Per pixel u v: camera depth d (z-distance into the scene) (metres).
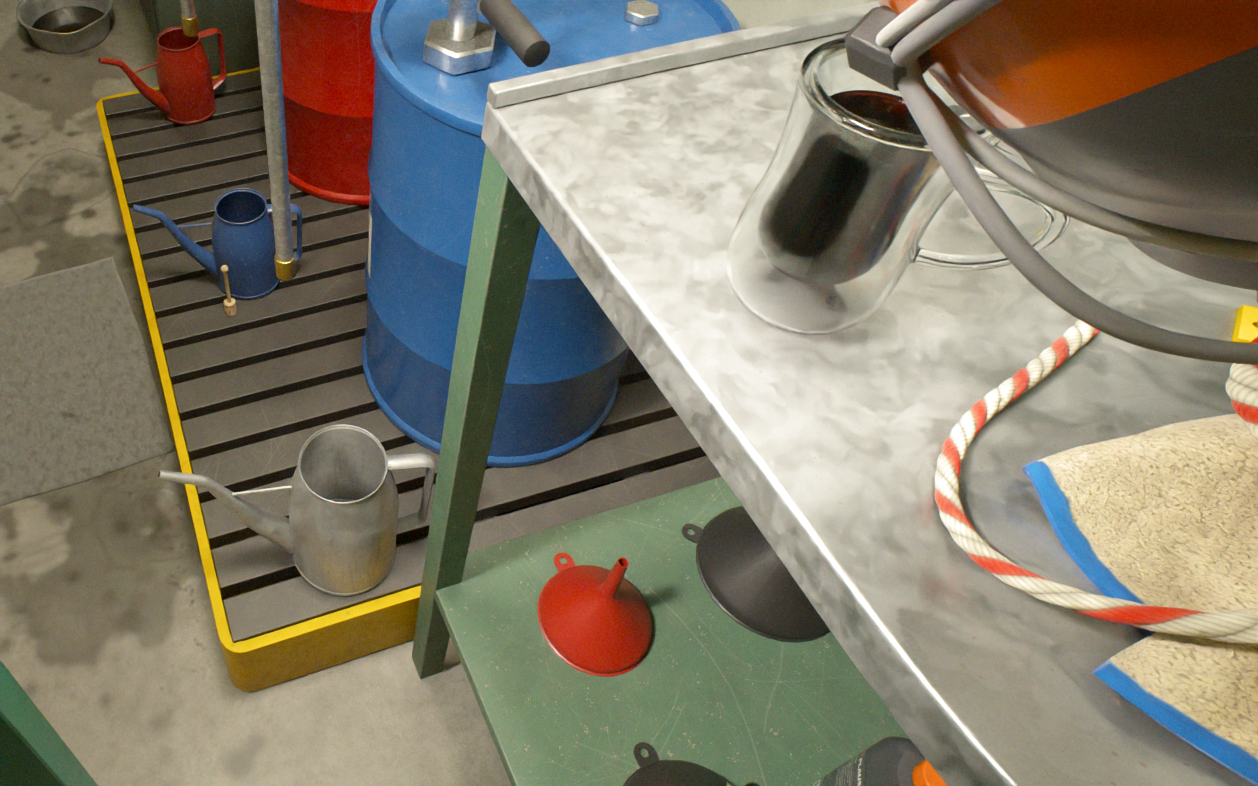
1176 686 0.306
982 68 0.164
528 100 0.551
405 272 1.083
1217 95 0.144
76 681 1.233
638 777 0.864
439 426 1.243
